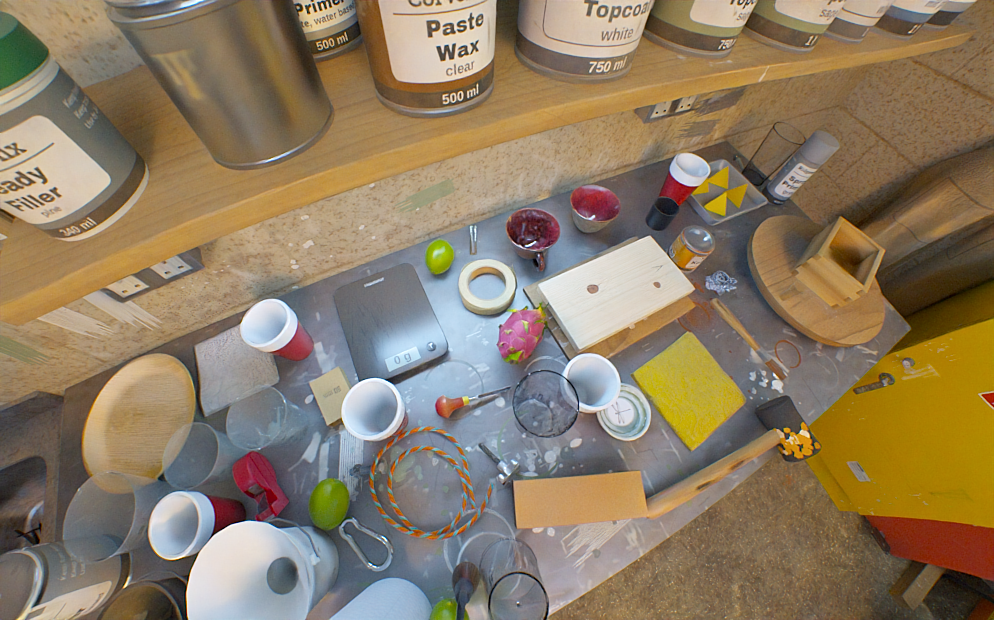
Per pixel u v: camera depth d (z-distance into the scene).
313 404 0.555
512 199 0.737
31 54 0.119
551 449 0.535
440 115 0.220
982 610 0.952
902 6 0.344
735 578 1.131
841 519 1.214
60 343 0.463
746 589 1.112
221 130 0.170
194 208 0.181
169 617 0.392
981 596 0.970
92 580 0.361
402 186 0.571
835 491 1.227
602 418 0.546
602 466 0.524
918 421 0.860
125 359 0.572
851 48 0.337
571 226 0.748
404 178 0.559
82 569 0.354
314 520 0.432
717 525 1.220
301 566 0.360
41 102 0.124
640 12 0.209
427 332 0.603
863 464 1.065
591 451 0.535
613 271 0.631
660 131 0.760
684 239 0.652
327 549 0.428
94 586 0.362
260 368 0.572
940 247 0.941
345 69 0.252
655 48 0.285
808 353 0.622
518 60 0.261
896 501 0.979
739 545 1.184
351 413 0.455
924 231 0.903
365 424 0.483
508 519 0.487
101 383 0.550
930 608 1.053
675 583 1.129
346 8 0.241
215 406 0.542
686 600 1.102
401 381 0.579
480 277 0.680
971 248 0.836
